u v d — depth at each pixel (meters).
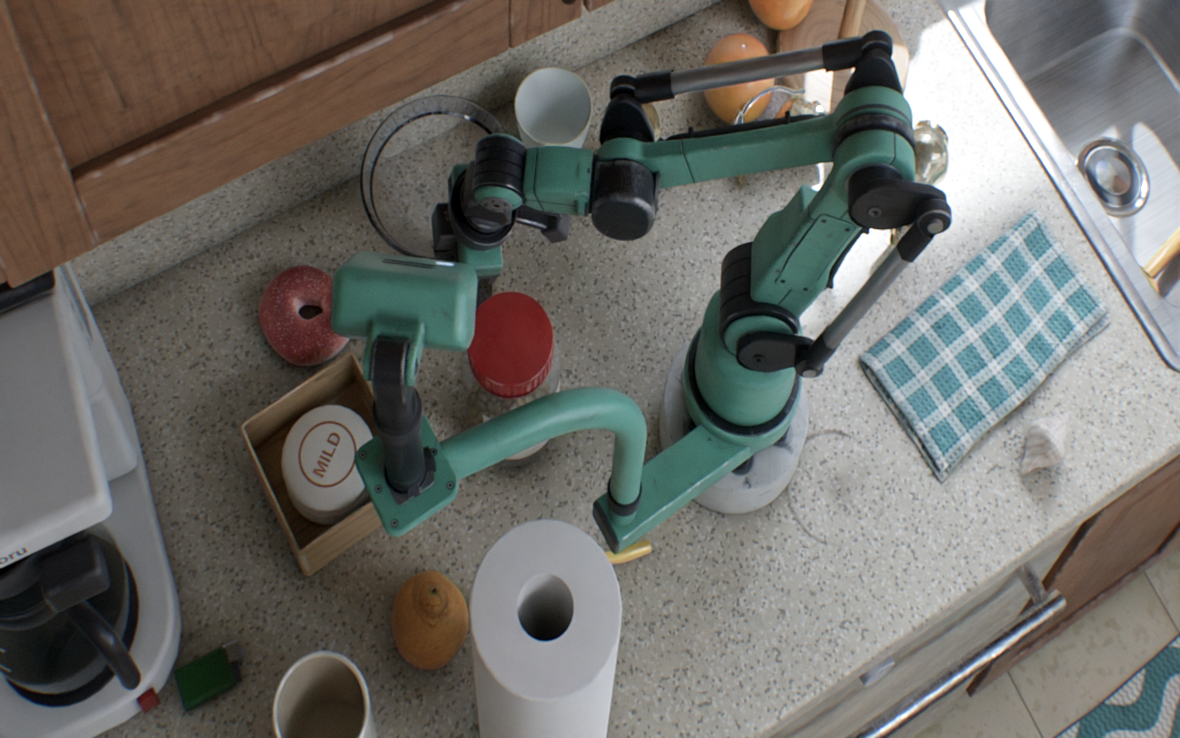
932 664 1.693
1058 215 1.505
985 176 1.520
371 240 1.431
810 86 1.537
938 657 1.682
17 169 0.761
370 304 0.894
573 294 1.420
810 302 1.144
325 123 0.877
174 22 0.754
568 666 0.969
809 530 1.329
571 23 1.477
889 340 1.419
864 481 1.355
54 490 0.958
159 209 0.847
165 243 1.368
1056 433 1.351
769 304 1.150
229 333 1.374
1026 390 1.401
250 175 1.368
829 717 1.562
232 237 1.420
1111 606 2.301
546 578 1.004
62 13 0.711
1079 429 1.395
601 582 0.997
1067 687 2.236
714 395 1.240
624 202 1.057
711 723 1.243
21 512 0.949
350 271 0.895
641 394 1.378
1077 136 1.789
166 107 0.801
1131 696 2.232
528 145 1.432
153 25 0.747
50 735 1.153
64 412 0.984
